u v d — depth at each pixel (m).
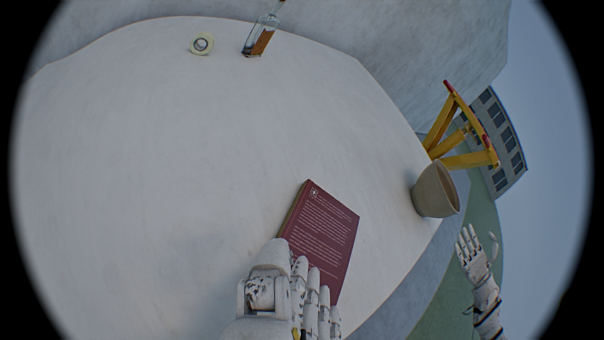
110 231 0.132
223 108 0.311
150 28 0.310
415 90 1.758
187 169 0.230
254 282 0.052
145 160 0.200
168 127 0.240
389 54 1.128
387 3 0.700
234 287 0.188
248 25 0.552
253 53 0.430
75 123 0.118
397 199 0.444
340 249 0.265
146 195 0.183
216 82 0.334
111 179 0.158
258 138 0.318
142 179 0.188
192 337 0.125
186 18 0.410
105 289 0.080
